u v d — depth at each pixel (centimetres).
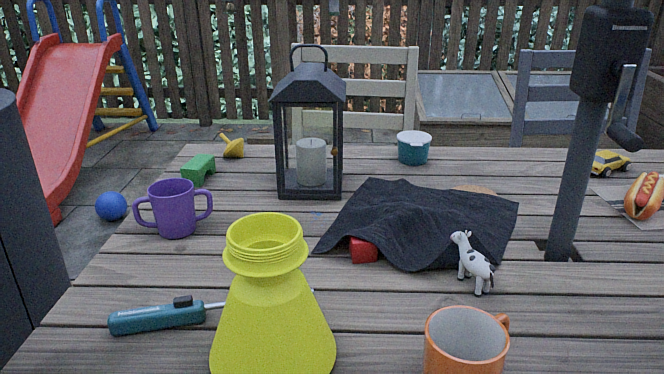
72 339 63.1
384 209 86.4
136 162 296.0
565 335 64.2
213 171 107.0
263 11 625.2
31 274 147.5
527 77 158.0
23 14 322.6
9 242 139.2
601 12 62.2
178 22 322.1
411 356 60.6
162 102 347.0
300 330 53.2
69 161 243.2
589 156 71.8
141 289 72.1
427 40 321.0
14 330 147.0
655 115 292.8
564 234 77.9
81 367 59.0
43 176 244.5
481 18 546.8
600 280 74.0
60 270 161.4
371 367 59.0
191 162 103.1
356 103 343.3
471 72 314.4
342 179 104.2
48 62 274.7
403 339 63.1
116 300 69.9
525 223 88.8
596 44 63.0
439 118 268.3
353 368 58.9
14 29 327.1
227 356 53.8
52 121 259.2
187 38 326.7
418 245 81.6
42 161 249.8
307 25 320.6
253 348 52.1
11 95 142.3
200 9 318.0
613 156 105.6
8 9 321.4
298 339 53.1
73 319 66.5
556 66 158.3
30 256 146.2
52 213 227.5
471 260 70.0
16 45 331.9
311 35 323.3
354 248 76.2
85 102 258.1
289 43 326.1
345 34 322.4
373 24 319.1
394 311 67.8
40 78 270.4
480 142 273.8
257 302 51.6
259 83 338.9
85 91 266.4
